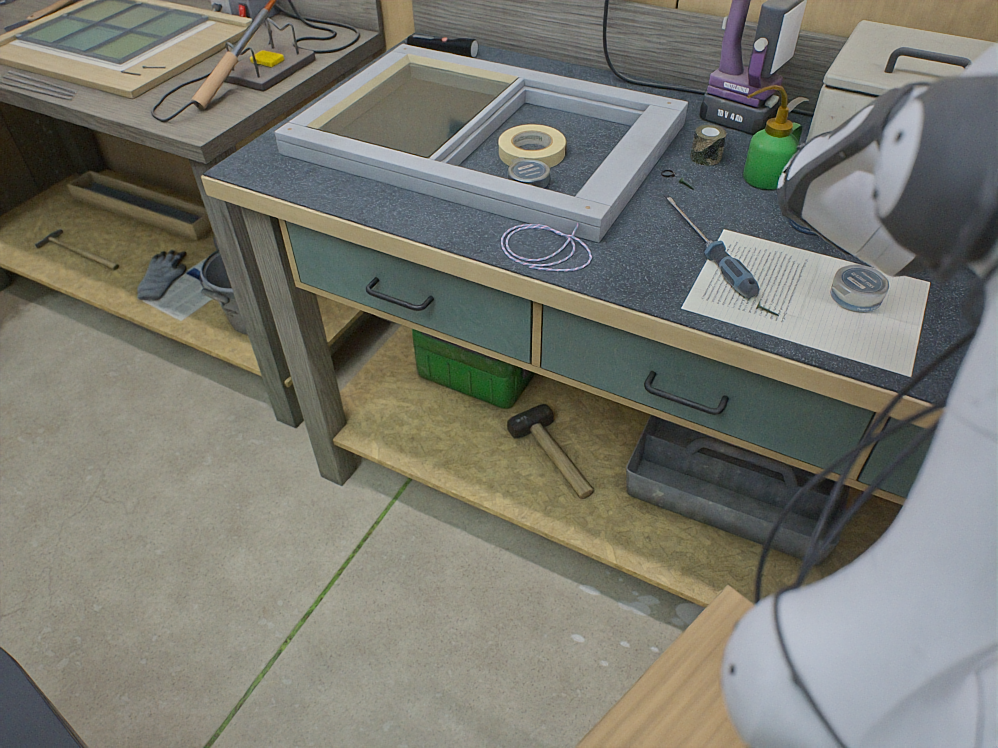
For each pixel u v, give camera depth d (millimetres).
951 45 1189
